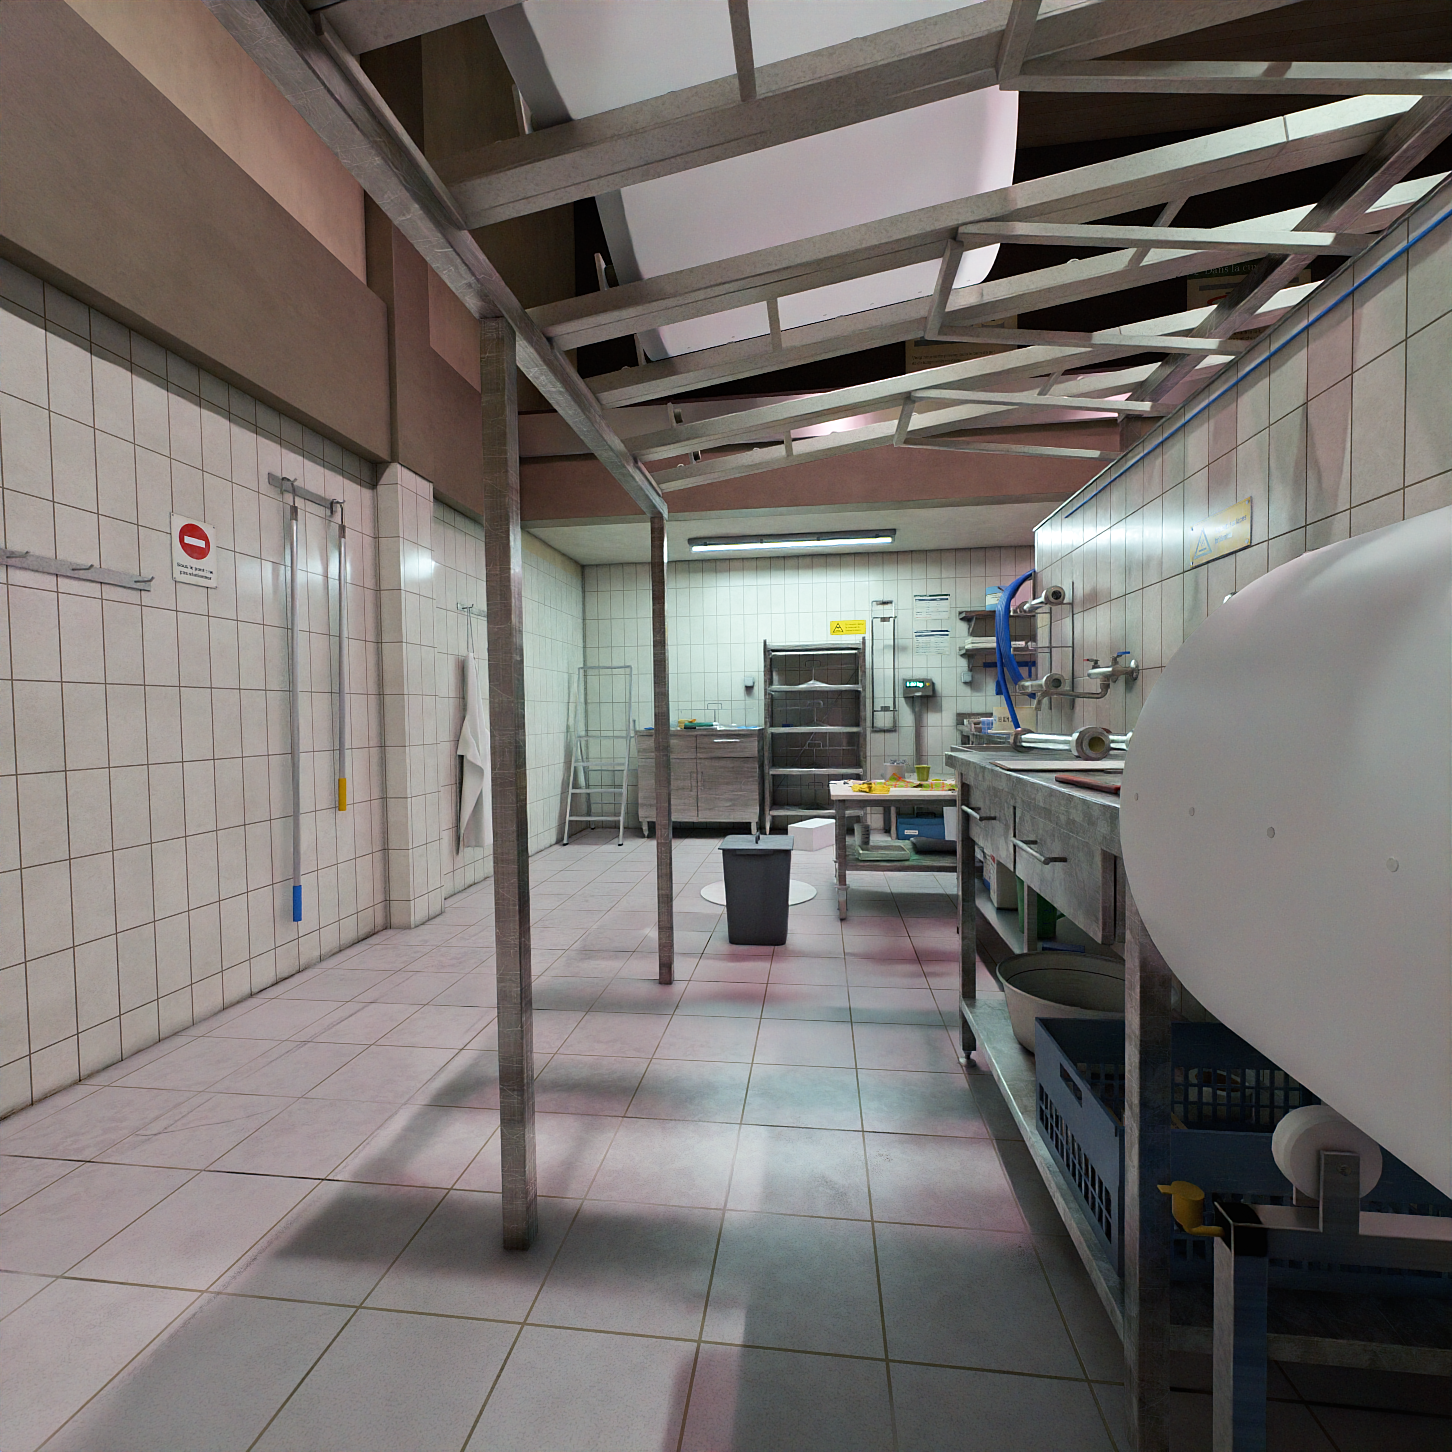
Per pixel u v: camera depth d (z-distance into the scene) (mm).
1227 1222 624
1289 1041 556
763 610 6028
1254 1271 615
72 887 1957
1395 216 1538
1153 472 2056
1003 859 1576
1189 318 1910
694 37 918
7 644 1807
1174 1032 1318
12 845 1813
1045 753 1896
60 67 1857
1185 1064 1318
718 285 1388
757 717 6065
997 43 963
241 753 2534
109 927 2057
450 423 3820
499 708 1292
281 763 2722
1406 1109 436
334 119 845
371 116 883
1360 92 963
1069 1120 1177
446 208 1057
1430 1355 881
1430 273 1125
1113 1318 958
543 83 946
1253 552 1589
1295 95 5187
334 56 812
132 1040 2122
